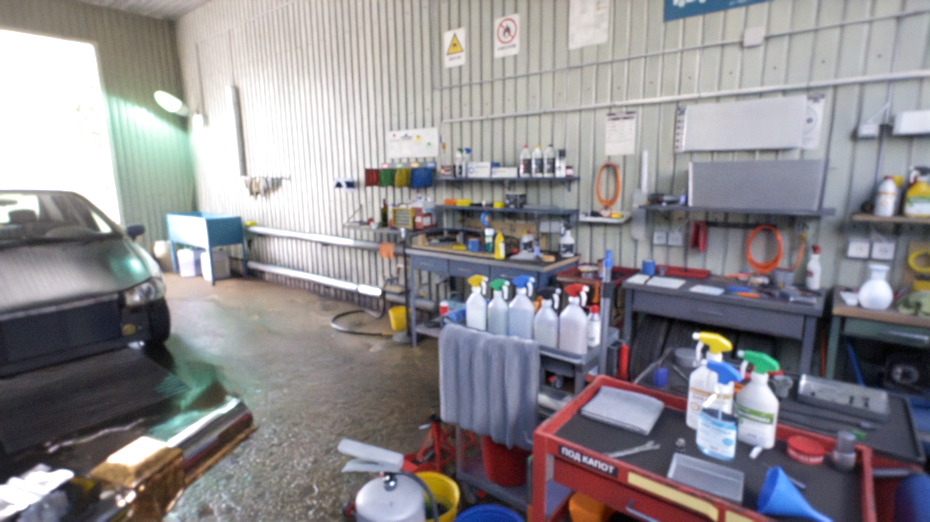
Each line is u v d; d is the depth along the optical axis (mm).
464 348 1919
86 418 3016
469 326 1990
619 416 1368
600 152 3415
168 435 2811
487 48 3885
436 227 4212
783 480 965
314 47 5325
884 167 2464
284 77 5788
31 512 1462
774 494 948
